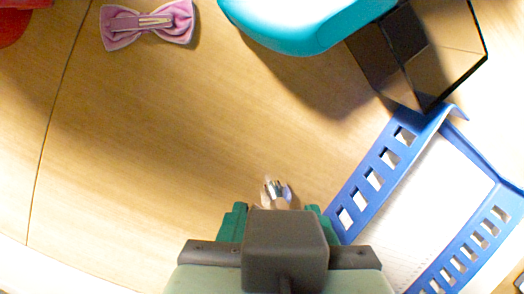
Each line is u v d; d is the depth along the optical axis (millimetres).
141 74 219
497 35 254
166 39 207
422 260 367
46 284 245
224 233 165
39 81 204
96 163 242
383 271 358
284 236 103
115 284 303
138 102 228
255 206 214
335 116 262
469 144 291
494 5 239
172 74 224
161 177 259
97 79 214
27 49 191
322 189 293
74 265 285
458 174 311
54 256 276
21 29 177
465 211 343
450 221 344
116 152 242
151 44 211
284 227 111
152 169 254
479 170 316
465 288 414
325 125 264
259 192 264
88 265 288
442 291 397
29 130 218
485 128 302
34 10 180
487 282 429
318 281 97
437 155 292
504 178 319
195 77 228
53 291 244
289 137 263
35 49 193
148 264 298
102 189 253
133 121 233
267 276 97
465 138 286
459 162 303
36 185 240
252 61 231
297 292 98
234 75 233
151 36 209
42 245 268
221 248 132
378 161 258
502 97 288
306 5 141
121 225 273
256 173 273
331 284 106
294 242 99
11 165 226
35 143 224
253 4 154
